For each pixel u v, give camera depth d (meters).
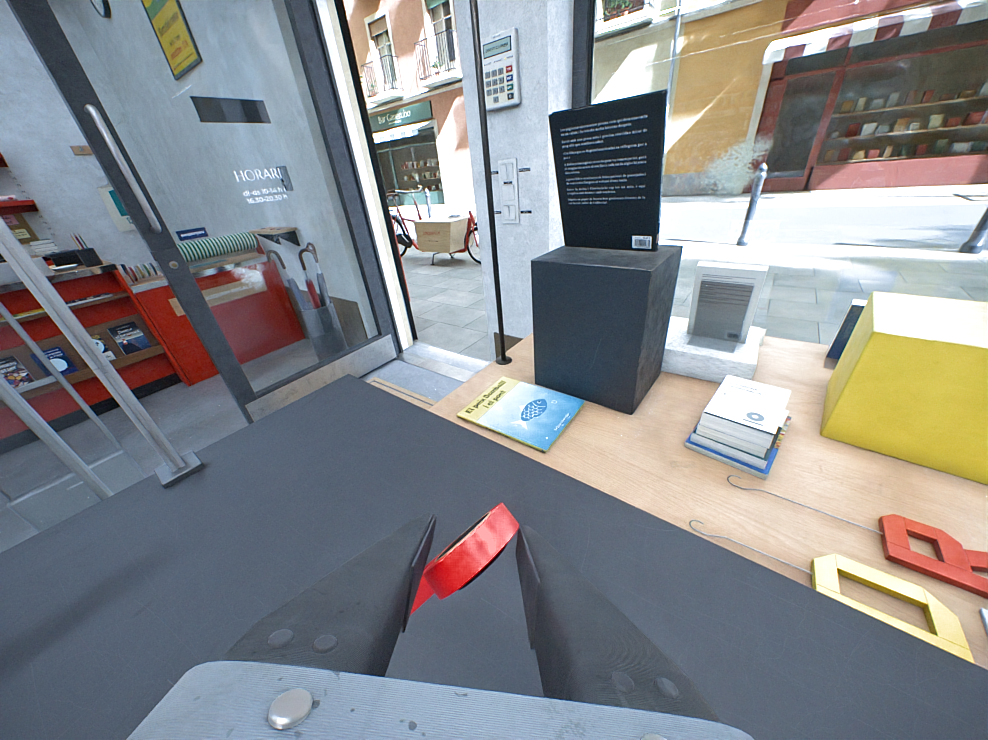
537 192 1.285
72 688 0.355
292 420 0.728
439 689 0.058
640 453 0.792
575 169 0.789
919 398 0.652
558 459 0.800
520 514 0.481
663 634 0.347
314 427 0.700
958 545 0.546
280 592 0.420
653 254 0.817
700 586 0.382
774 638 0.336
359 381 0.843
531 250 1.409
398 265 2.634
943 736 0.273
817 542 0.584
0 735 0.328
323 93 1.817
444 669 0.340
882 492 0.651
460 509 0.498
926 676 0.303
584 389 0.964
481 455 0.587
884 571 0.536
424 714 0.053
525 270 1.470
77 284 2.127
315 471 0.592
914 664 0.310
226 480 0.593
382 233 2.380
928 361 0.624
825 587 0.511
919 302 0.737
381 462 0.595
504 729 0.052
